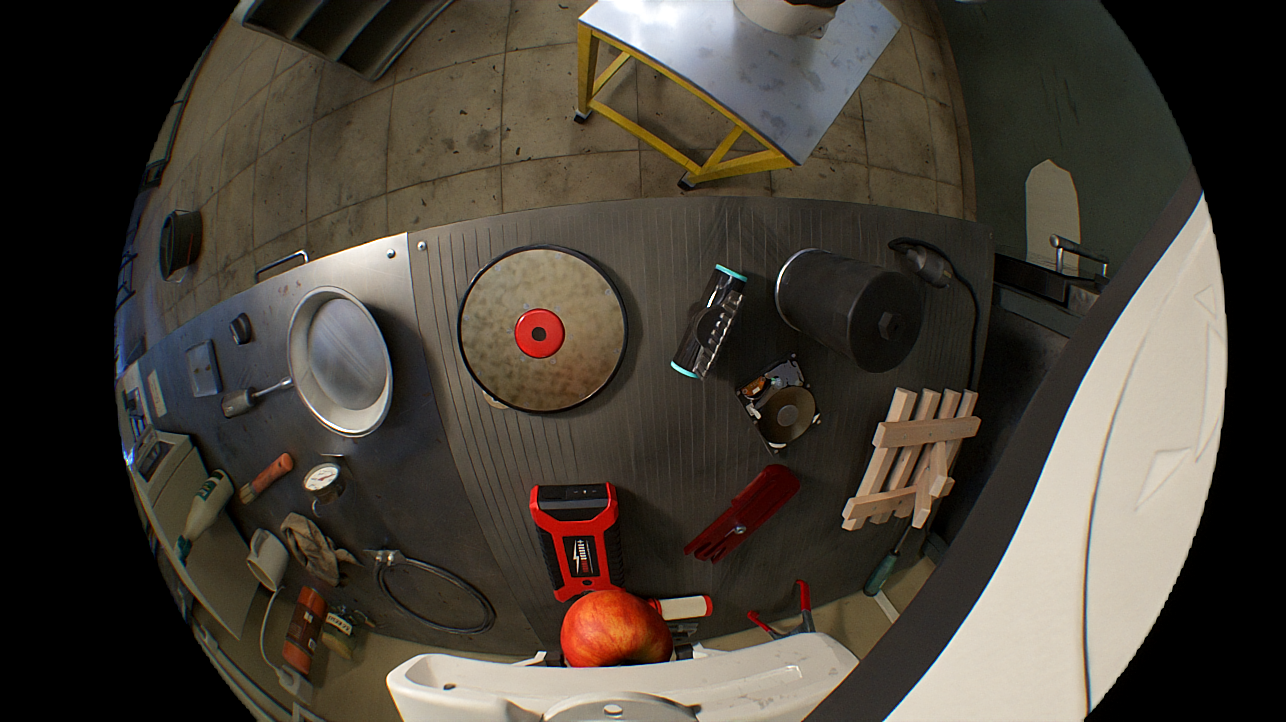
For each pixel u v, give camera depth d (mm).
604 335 355
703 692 113
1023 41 578
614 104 1044
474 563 418
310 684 217
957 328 449
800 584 545
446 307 324
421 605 433
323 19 402
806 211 360
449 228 303
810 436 443
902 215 380
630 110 1060
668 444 409
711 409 406
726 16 425
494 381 348
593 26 403
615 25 407
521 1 832
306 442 323
